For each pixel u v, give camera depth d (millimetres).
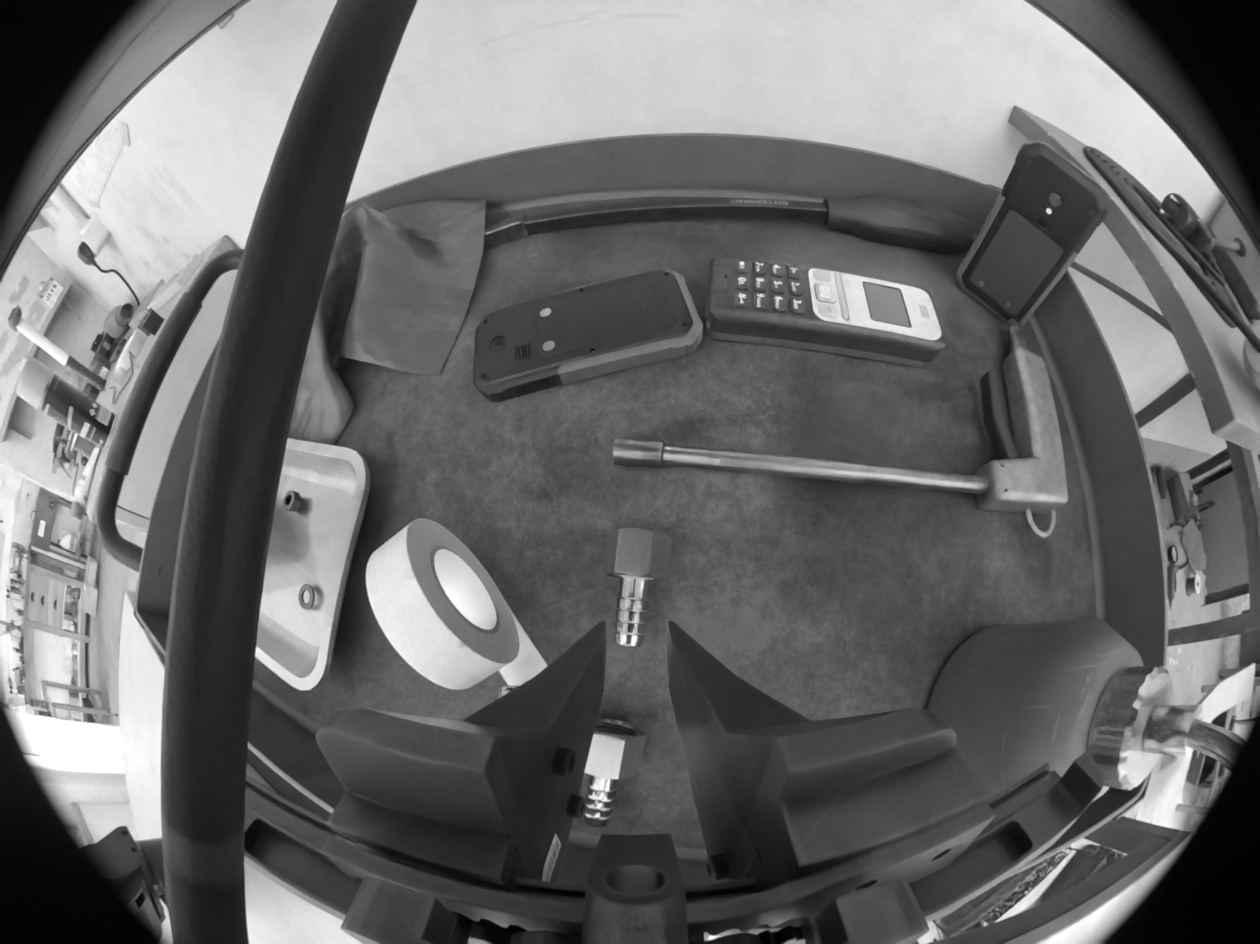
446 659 116
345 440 229
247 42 106
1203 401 52
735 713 64
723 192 269
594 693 92
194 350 327
